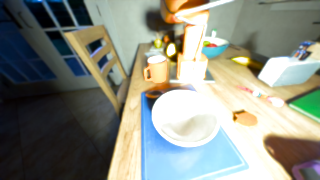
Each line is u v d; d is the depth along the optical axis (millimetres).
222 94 364
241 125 260
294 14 852
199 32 361
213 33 832
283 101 325
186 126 256
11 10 1031
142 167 197
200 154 210
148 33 1342
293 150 214
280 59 358
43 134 1085
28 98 1588
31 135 1082
